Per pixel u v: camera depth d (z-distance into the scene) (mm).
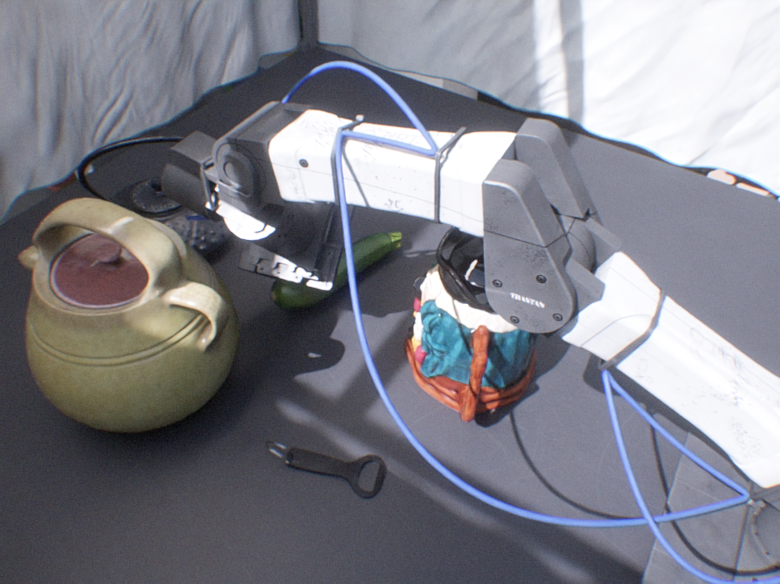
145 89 994
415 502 607
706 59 934
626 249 886
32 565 549
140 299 541
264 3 1175
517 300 445
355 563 564
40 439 634
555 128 443
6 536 565
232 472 619
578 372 728
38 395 670
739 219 948
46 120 872
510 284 439
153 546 565
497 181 392
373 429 661
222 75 1138
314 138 476
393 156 447
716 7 894
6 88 809
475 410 613
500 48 1110
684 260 876
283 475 620
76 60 892
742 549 533
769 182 1001
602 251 466
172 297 551
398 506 603
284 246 616
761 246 906
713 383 439
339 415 671
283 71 1203
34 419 650
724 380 439
